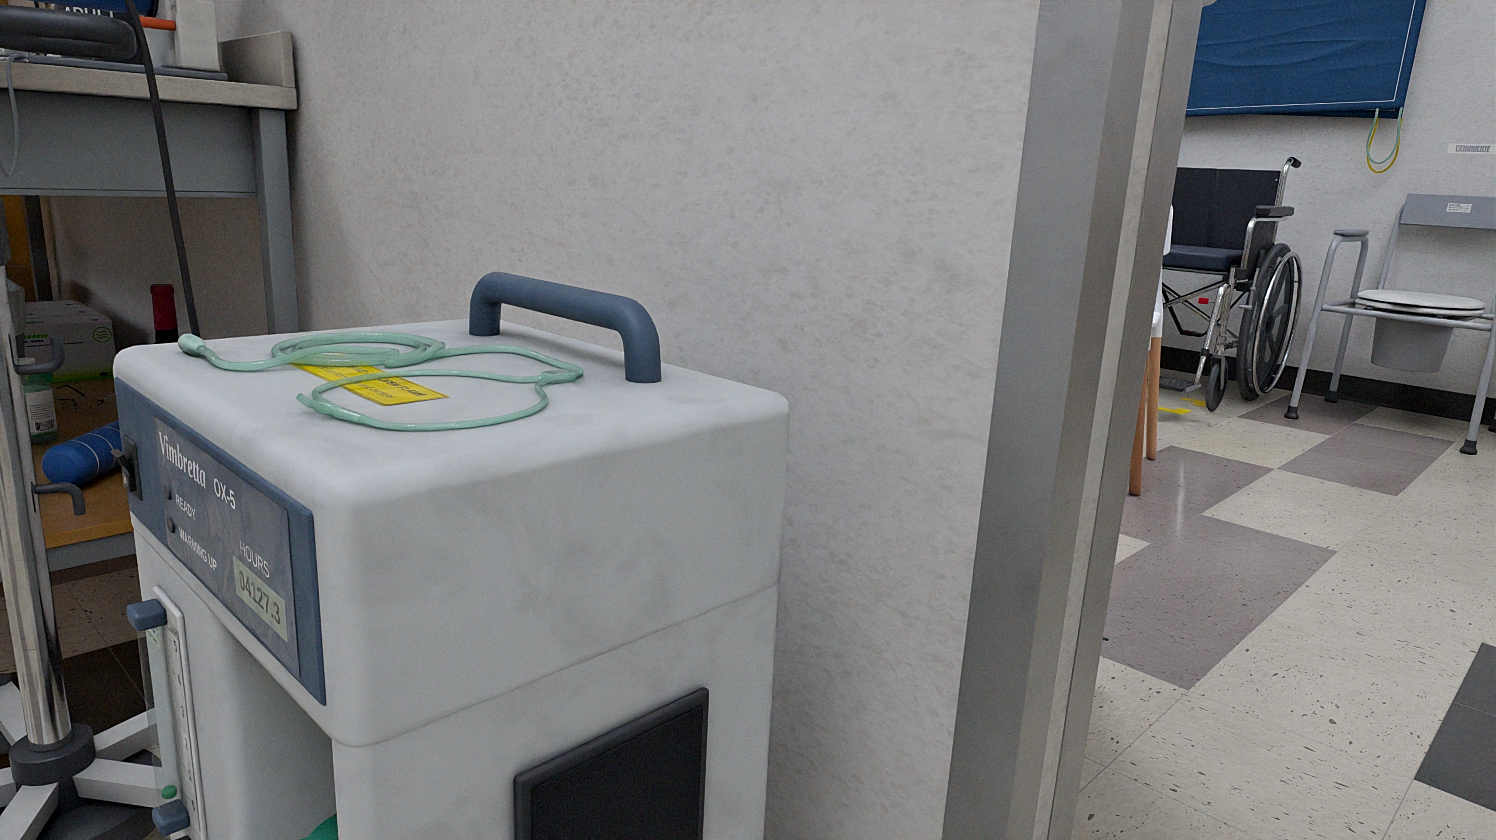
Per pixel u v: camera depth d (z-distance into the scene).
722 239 0.805
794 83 0.726
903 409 0.698
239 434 0.480
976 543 0.668
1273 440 3.116
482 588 0.462
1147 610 1.806
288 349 0.659
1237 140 3.949
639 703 0.560
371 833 0.449
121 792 0.976
